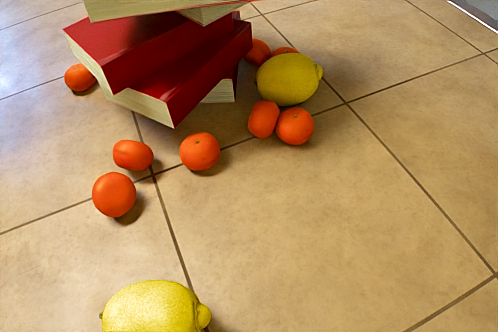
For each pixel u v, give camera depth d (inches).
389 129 19.20
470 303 13.20
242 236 15.75
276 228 15.90
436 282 13.86
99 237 16.09
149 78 17.53
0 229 16.60
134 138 19.92
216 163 18.43
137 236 16.03
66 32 17.73
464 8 26.81
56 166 18.98
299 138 18.05
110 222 16.57
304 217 16.16
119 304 11.42
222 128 19.97
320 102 20.83
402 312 13.25
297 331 13.11
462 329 12.62
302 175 17.63
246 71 23.07
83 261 15.37
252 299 13.98
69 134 20.49
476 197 16.18
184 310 11.49
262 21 26.89
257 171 17.95
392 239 15.19
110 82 16.33
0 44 28.15
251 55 21.89
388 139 18.76
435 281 13.89
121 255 15.47
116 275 14.89
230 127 19.98
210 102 21.37
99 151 19.47
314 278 14.36
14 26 29.97
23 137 20.62
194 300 12.17
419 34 24.82
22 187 18.20
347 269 14.50
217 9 16.96
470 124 19.10
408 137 18.76
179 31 17.40
